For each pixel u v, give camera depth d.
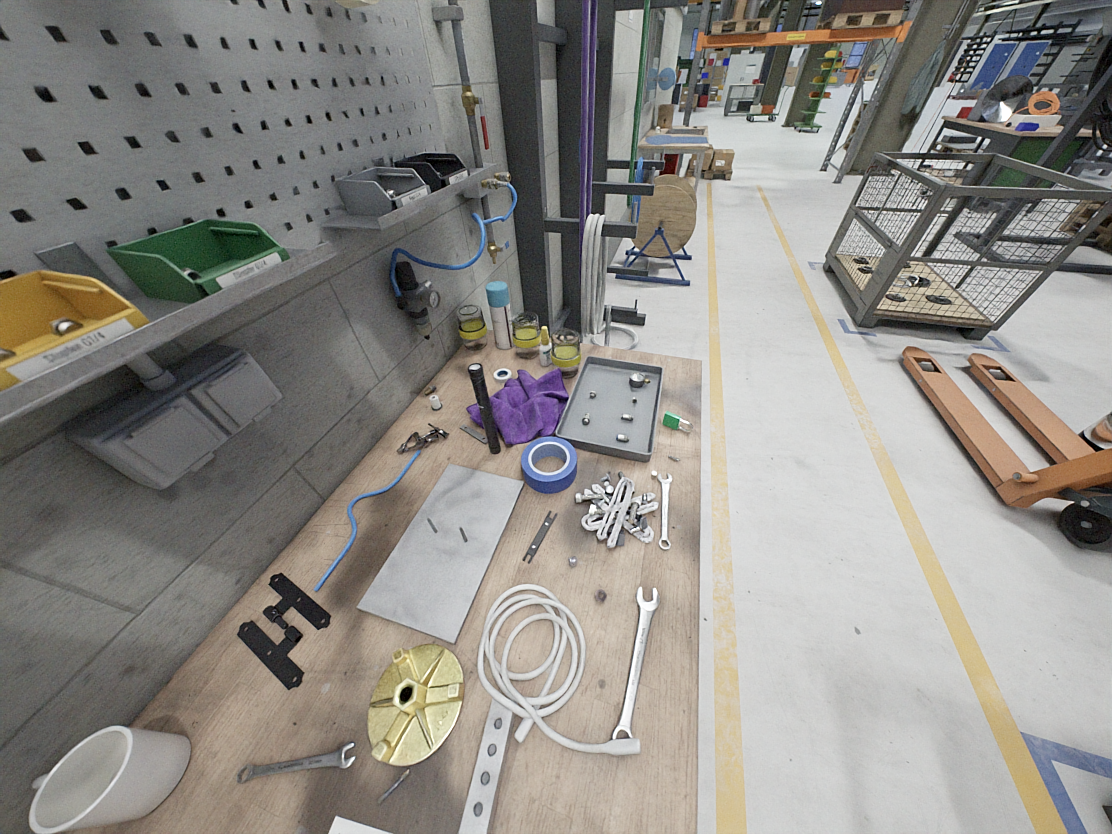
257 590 0.602
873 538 1.528
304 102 0.504
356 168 0.601
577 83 1.486
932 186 2.183
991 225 3.633
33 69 0.296
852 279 3.052
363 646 0.539
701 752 1.063
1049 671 1.183
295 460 0.648
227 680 0.512
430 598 0.577
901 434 1.949
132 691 0.478
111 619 0.444
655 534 0.658
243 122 0.440
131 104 0.350
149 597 0.477
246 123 0.443
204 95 0.401
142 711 0.489
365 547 0.653
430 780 0.435
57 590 0.397
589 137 1.148
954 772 1.021
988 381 2.151
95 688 0.441
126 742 0.432
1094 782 1.000
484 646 0.524
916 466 1.793
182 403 0.431
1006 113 4.648
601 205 2.331
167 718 0.483
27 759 0.397
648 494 0.703
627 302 3.132
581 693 0.492
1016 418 1.962
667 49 5.370
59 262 0.324
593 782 0.430
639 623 0.547
